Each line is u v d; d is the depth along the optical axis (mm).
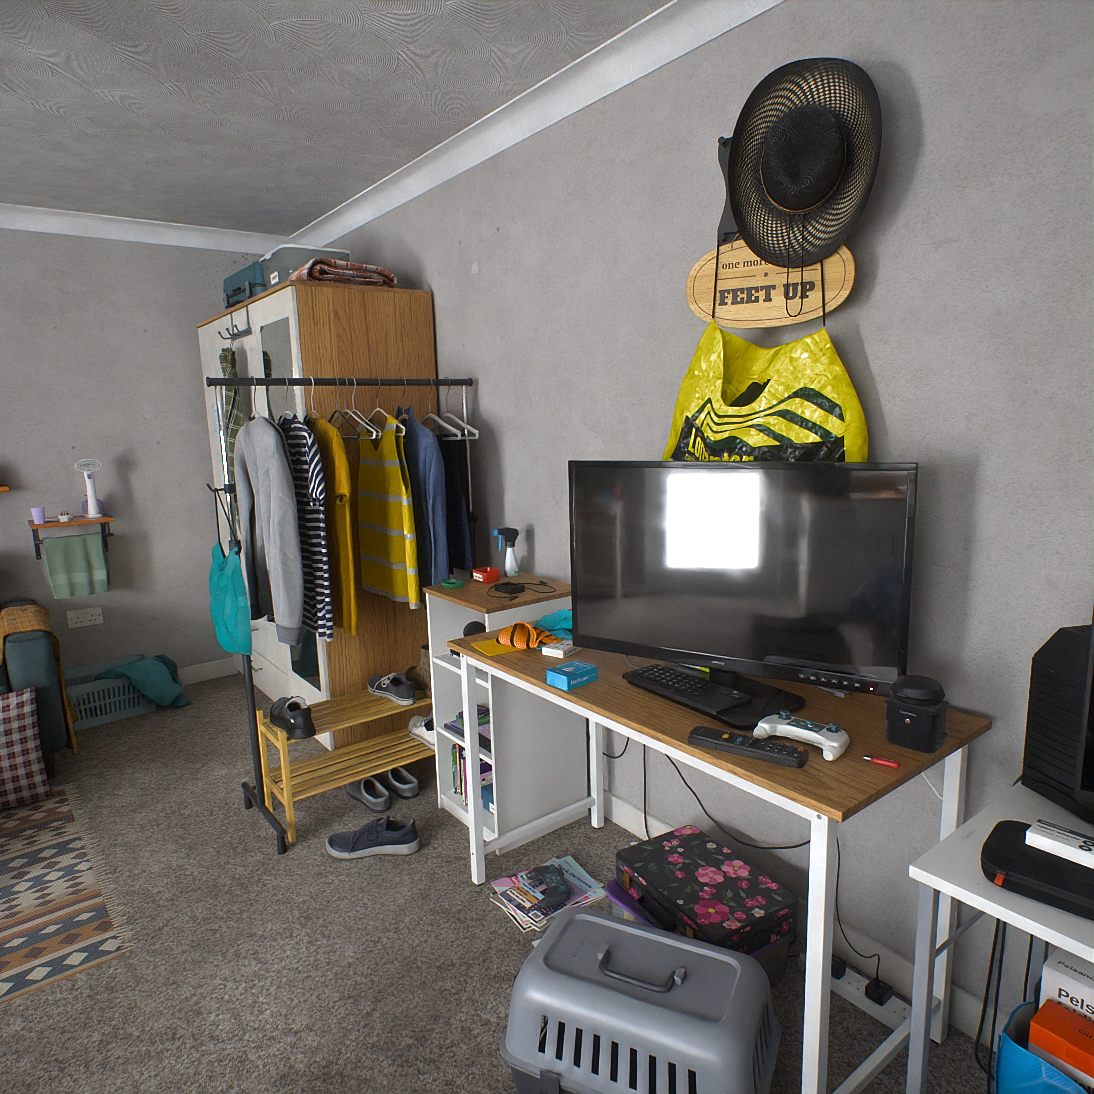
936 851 1061
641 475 1643
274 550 2250
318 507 2327
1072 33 1257
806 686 1663
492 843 2199
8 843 2482
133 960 1924
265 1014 1734
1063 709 1135
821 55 1607
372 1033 1671
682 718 1512
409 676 2827
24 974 1880
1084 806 1112
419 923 2031
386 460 2551
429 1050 1621
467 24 1873
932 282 1487
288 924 2044
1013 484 1417
